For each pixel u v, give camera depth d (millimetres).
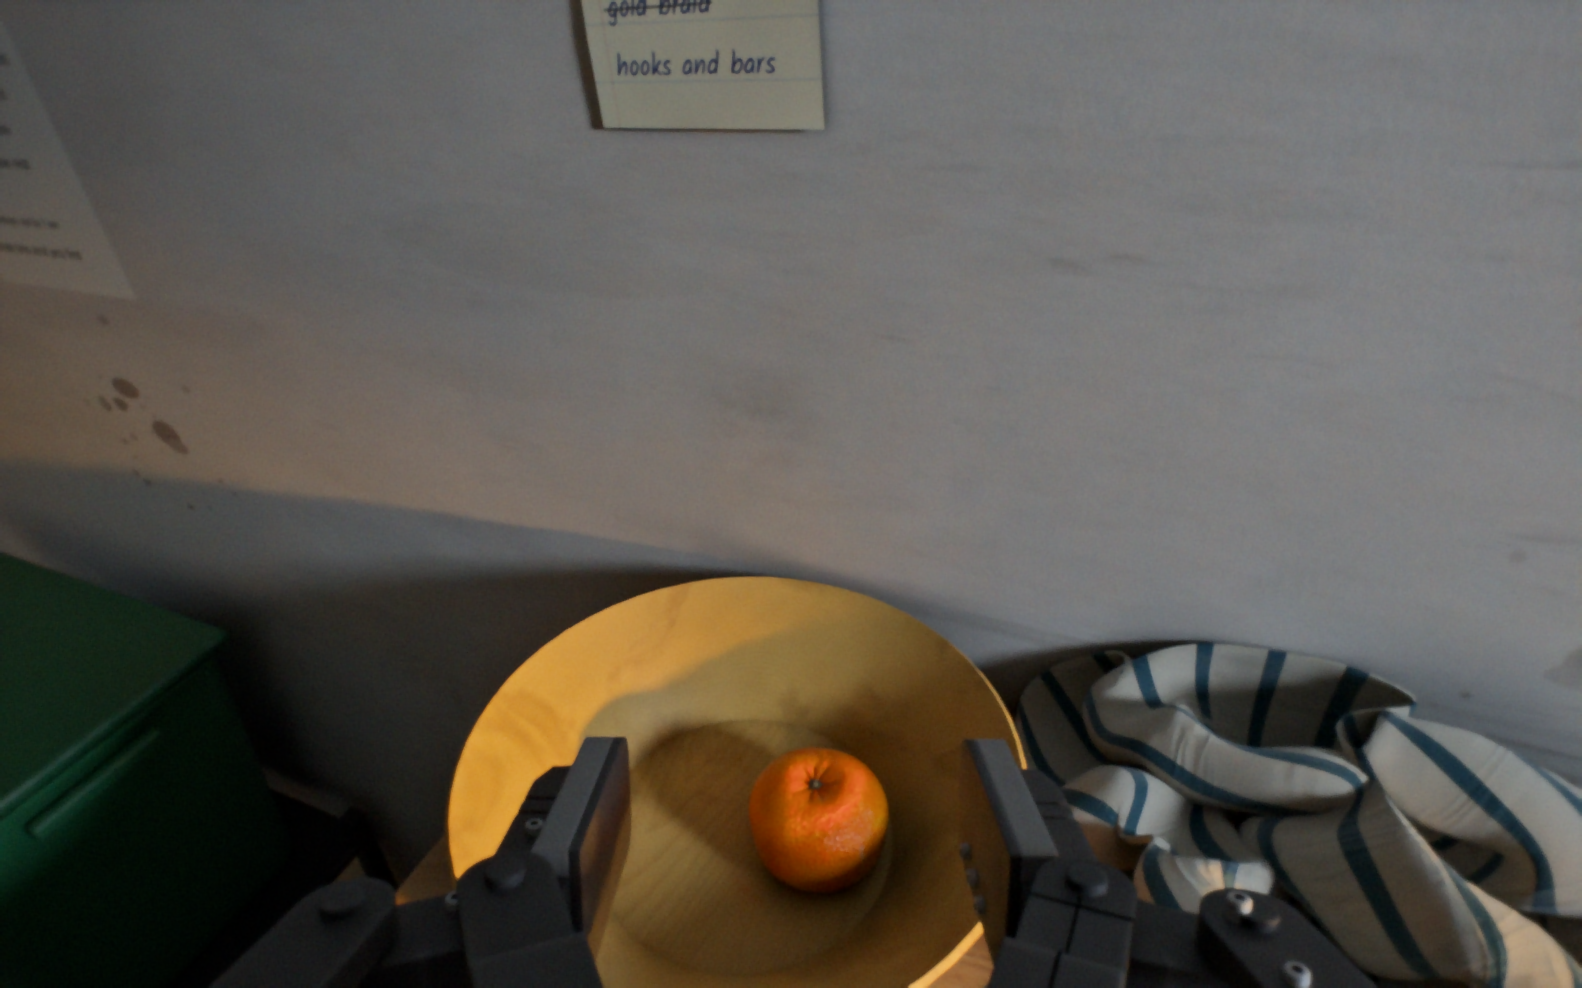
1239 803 389
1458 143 298
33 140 586
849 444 459
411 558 672
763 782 418
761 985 371
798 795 406
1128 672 443
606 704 481
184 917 806
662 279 450
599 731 474
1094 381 390
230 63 487
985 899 142
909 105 360
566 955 98
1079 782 410
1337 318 340
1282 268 338
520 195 458
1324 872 353
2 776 650
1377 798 362
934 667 465
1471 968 313
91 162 576
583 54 403
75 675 730
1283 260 336
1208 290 352
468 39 422
